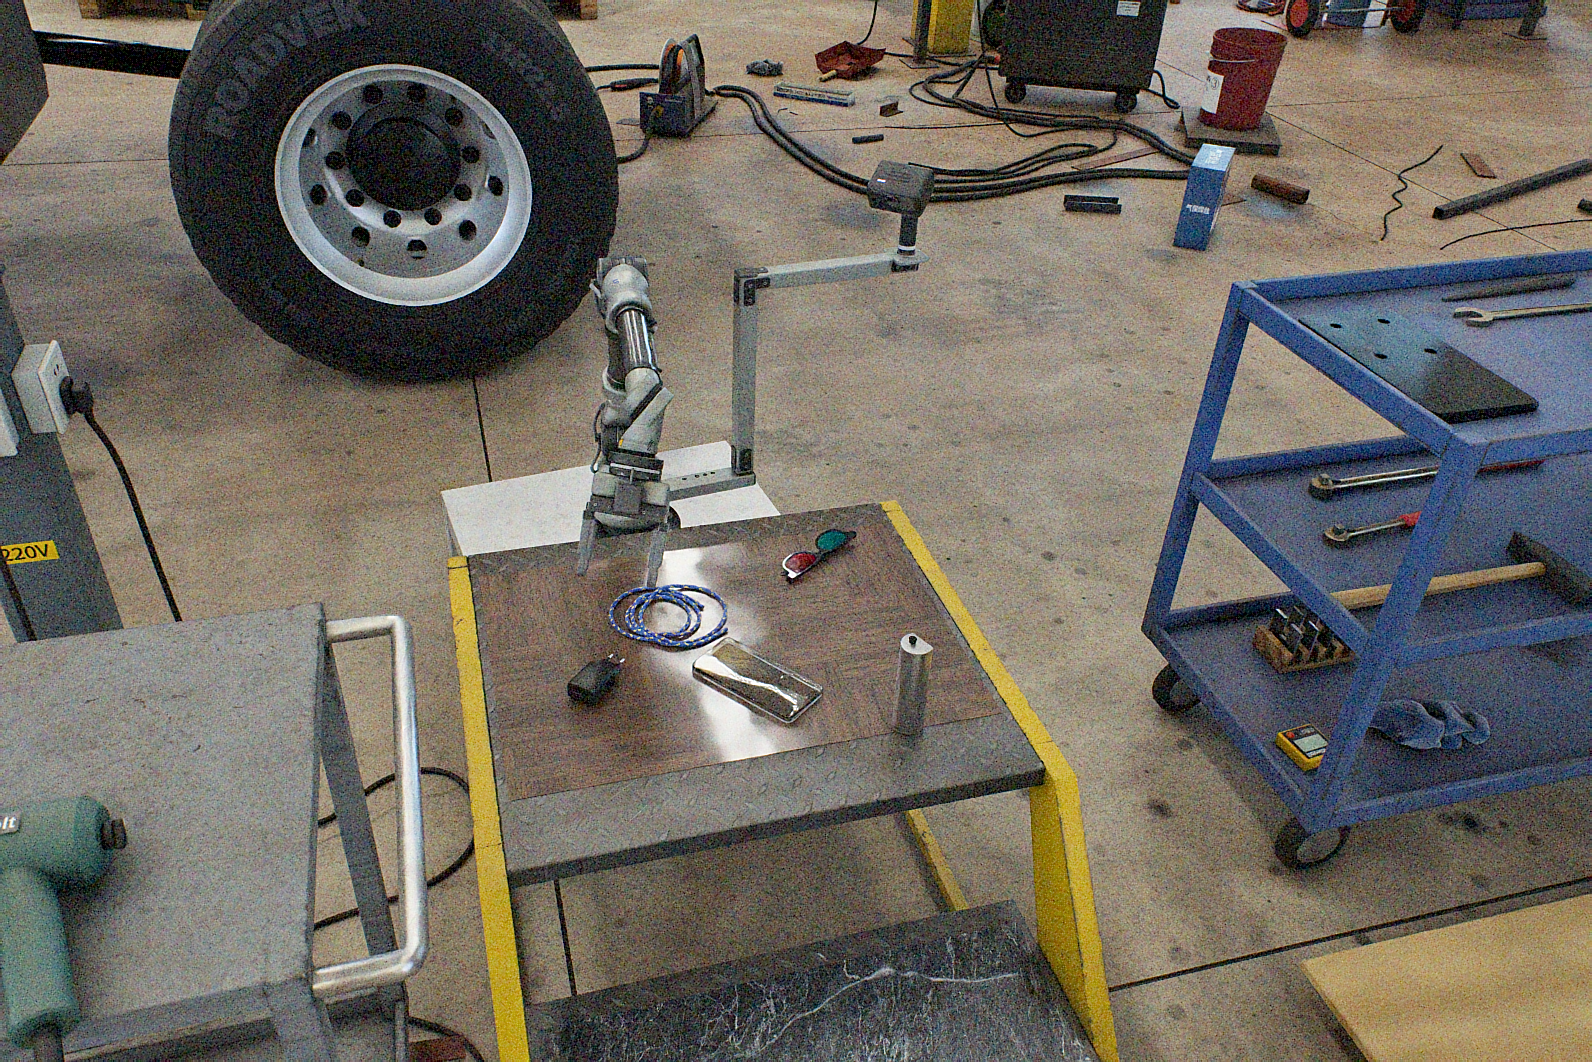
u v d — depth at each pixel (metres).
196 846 0.955
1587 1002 1.713
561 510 2.207
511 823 1.372
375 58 2.772
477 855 1.333
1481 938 1.793
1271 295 1.883
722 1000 1.479
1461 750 2.013
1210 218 4.185
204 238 2.883
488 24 2.787
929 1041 1.445
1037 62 5.551
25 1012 0.795
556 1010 1.462
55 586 1.592
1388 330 1.778
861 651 1.637
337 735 1.271
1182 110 5.502
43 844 0.881
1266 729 2.036
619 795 1.412
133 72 3.701
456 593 1.711
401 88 3.081
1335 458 2.120
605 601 1.707
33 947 0.829
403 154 3.077
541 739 1.480
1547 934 1.804
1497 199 4.754
